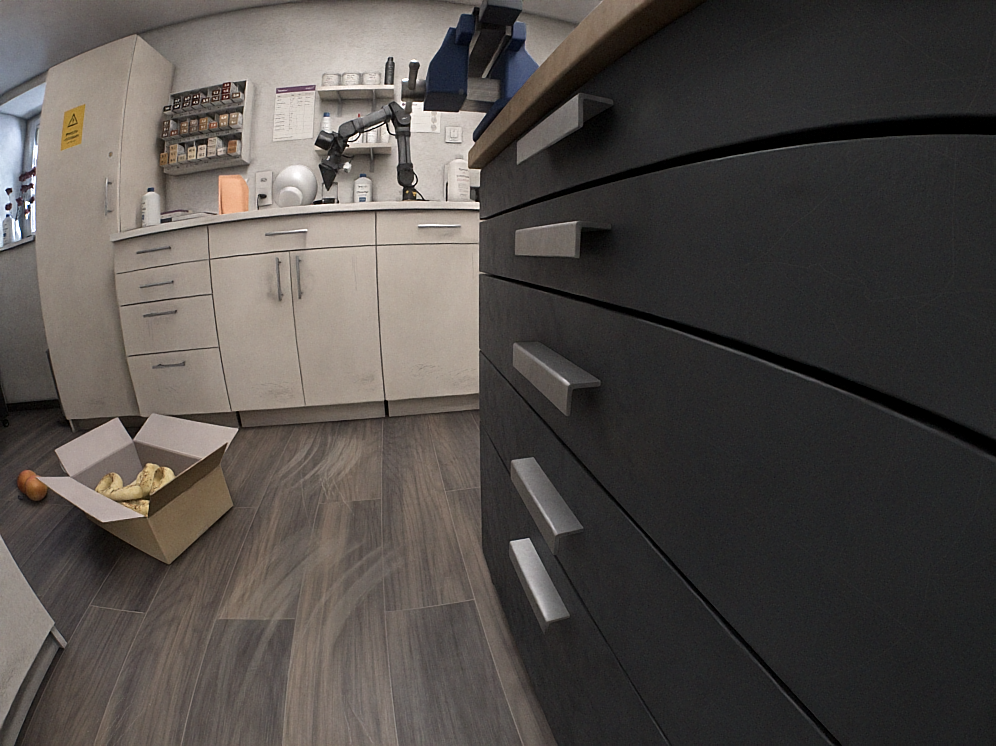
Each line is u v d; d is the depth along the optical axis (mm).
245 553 827
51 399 1445
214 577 725
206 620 602
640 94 187
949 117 51
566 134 232
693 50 140
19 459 912
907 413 83
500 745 463
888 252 82
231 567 770
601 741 275
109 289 1165
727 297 154
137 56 906
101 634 453
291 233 1290
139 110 1064
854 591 92
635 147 202
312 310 1436
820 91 89
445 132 1822
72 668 340
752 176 130
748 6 102
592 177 255
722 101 134
